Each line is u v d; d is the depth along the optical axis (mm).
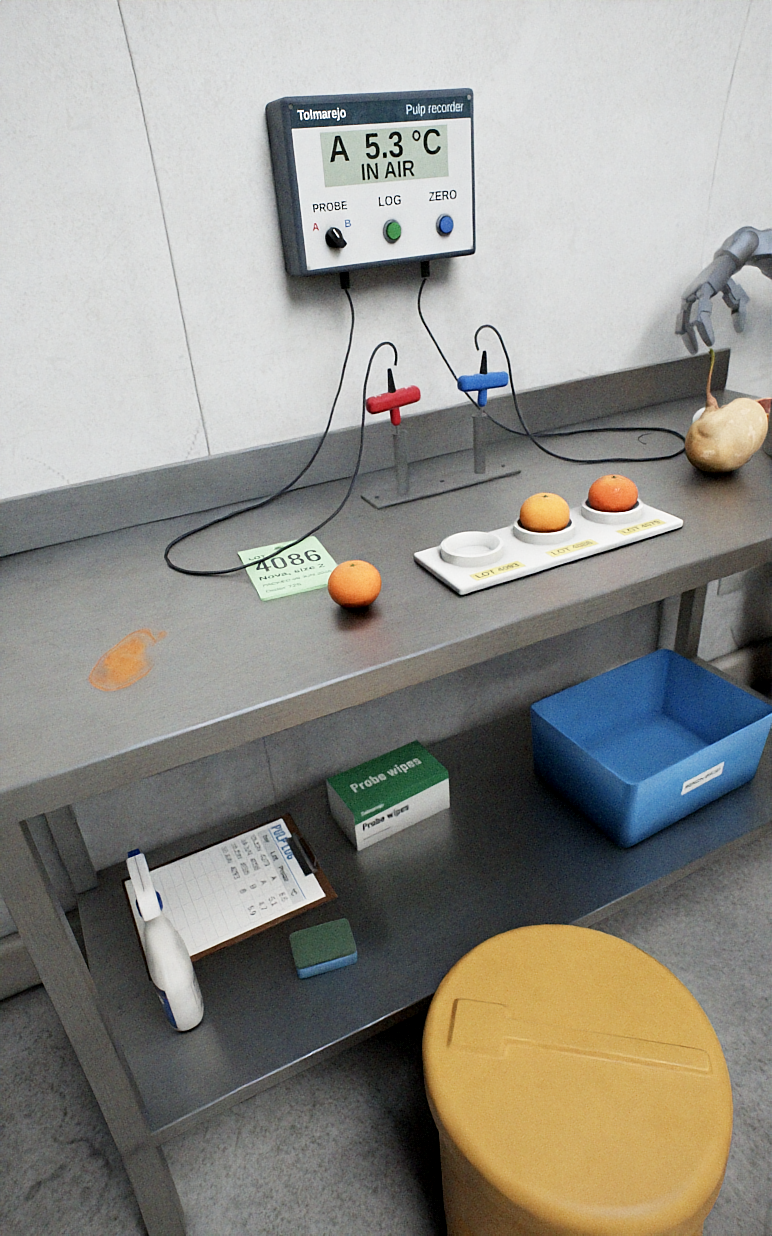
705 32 1315
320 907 1282
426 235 1171
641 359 1544
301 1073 1311
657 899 1562
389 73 1123
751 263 1377
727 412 1126
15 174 985
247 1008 1132
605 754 1549
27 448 1126
